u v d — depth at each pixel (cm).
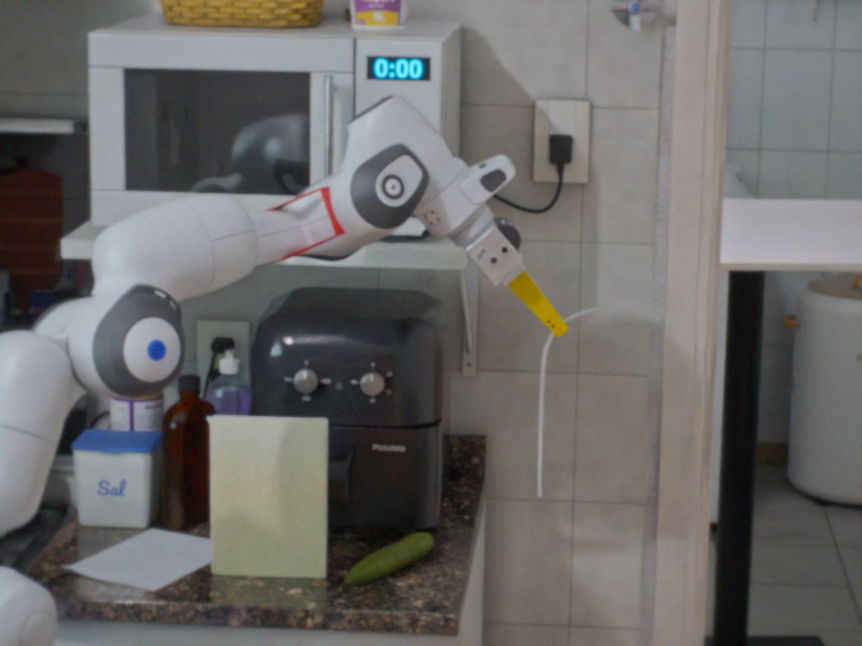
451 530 299.2
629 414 320.5
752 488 470.5
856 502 611.5
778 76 635.6
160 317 226.6
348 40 274.4
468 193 257.7
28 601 215.9
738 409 465.4
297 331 287.7
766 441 658.7
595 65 310.2
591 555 325.5
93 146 279.7
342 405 288.1
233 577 278.3
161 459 311.5
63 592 271.6
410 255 277.0
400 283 319.1
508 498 324.6
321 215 255.6
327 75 271.1
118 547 289.3
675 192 312.4
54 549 288.3
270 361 288.3
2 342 225.2
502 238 257.8
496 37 310.5
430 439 289.0
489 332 319.6
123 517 297.3
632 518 323.8
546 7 309.0
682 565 324.0
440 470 292.7
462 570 282.5
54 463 323.5
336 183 253.2
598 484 323.1
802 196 642.4
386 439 288.6
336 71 275.3
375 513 290.9
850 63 633.3
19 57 316.4
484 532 324.6
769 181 642.2
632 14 302.9
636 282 316.3
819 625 522.0
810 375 612.2
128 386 225.3
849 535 592.5
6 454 221.3
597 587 326.5
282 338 287.9
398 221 252.0
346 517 291.3
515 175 314.4
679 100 309.7
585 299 317.4
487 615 328.7
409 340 287.2
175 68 277.0
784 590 547.0
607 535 324.7
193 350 323.6
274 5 285.4
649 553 325.4
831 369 606.3
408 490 289.8
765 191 642.9
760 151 640.6
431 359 288.8
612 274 316.4
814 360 610.2
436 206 257.6
